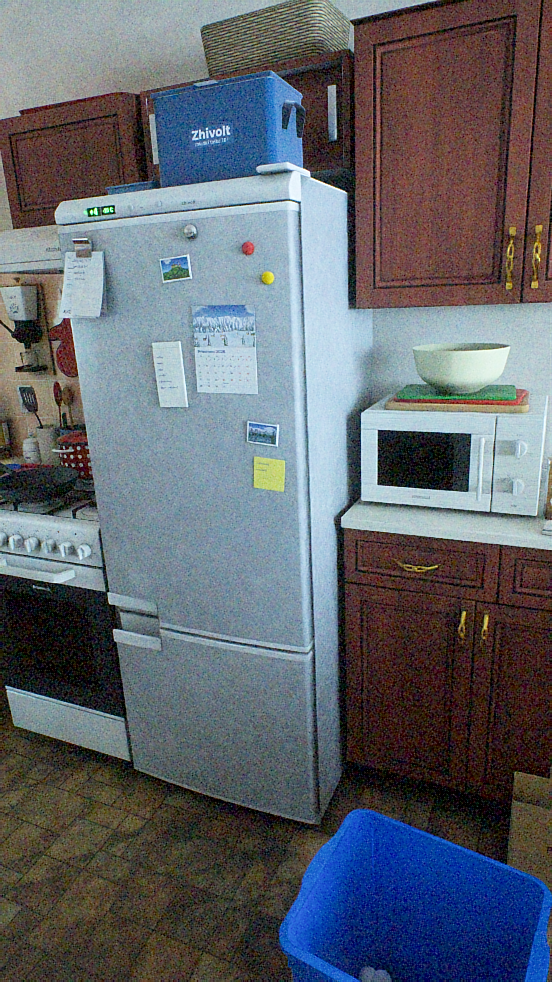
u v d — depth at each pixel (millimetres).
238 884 1626
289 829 1786
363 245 1546
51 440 2446
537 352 1769
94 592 1801
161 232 1345
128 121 1718
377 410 1654
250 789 1744
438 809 1829
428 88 1395
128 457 1569
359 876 1326
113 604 1752
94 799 1927
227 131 1356
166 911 1564
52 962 1455
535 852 1554
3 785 2001
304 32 1525
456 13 1328
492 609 1559
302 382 1364
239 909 1560
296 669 1564
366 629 1732
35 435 2629
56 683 1994
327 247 1438
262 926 1515
